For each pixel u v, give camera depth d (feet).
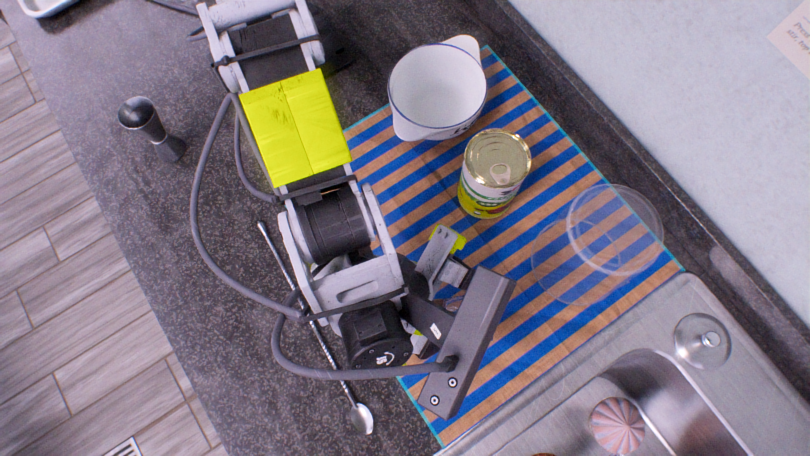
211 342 2.076
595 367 2.012
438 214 2.227
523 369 2.017
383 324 1.373
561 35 2.188
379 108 2.404
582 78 2.230
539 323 2.073
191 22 2.581
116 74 2.490
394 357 1.451
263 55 1.295
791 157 1.559
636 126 2.101
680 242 2.166
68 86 2.474
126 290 5.163
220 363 2.049
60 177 5.573
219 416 1.985
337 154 1.350
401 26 2.549
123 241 2.218
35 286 5.190
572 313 2.083
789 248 1.761
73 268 5.244
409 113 2.345
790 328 1.876
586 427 2.467
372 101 2.416
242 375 2.033
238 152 2.023
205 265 2.178
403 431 1.958
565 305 2.094
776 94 1.487
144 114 2.155
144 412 4.788
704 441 2.137
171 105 2.429
